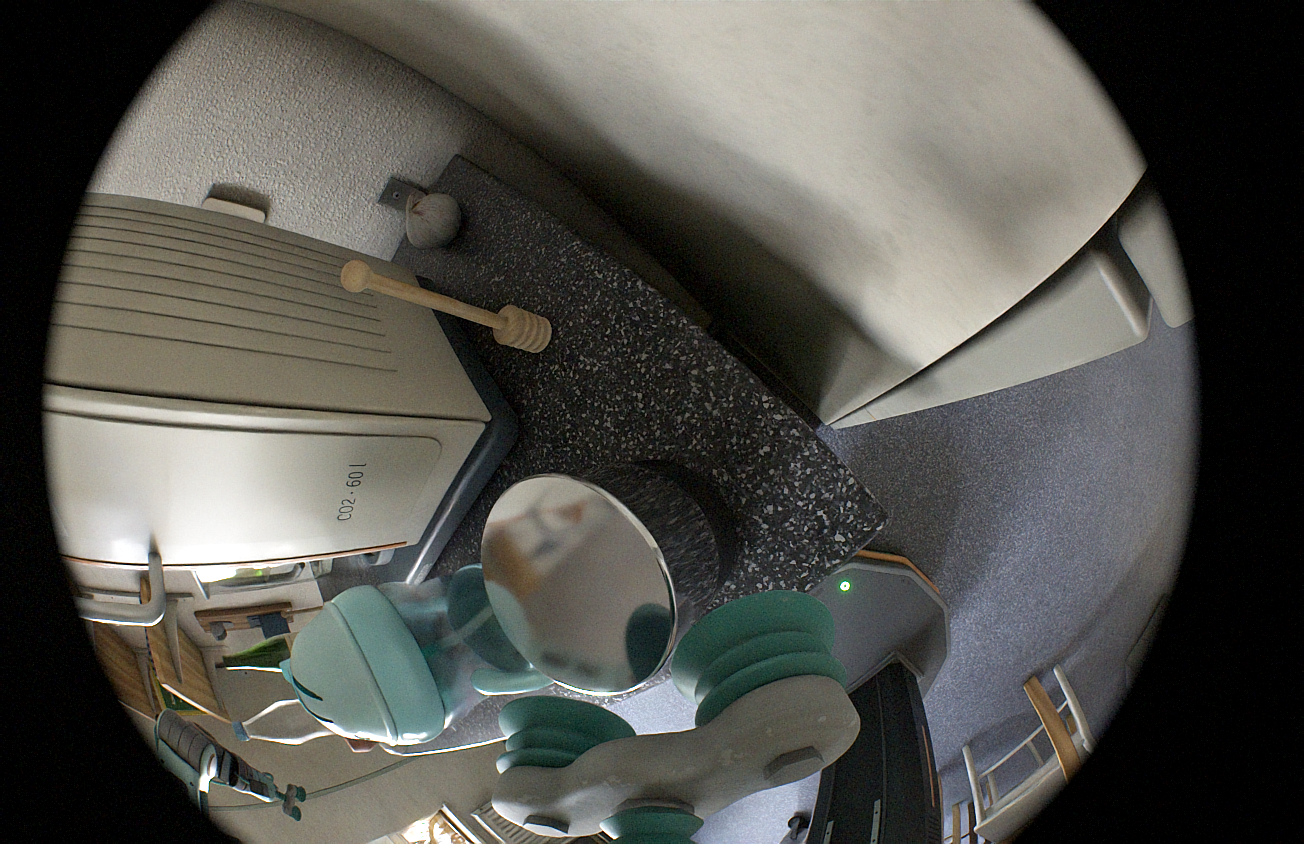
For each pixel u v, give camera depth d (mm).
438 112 243
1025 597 468
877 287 92
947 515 674
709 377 143
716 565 105
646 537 80
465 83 173
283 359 92
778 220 111
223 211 141
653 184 183
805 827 588
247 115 101
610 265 171
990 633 516
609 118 122
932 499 704
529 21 64
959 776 349
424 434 136
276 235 129
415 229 221
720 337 1047
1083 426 406
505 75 126
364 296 162
